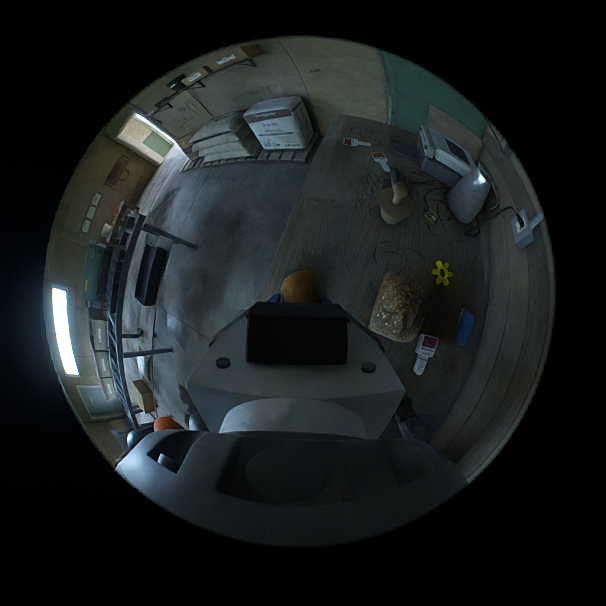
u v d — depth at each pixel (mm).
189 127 1350
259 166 1652
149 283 1299
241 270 1560
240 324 107
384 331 432
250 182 1647
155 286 1383
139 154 1624
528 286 119
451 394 396
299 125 1113
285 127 1124
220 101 928
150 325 1426
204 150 1461
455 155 289
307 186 575
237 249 1590
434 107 185
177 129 1307
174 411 1664
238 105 1070
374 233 515
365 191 530
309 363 73
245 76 525
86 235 1168
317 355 73
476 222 417
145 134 1316
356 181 539
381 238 509
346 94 761
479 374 319
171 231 1860
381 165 522
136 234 971
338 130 575
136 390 1239
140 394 1214
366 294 506
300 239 562
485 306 394
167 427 355
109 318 1015
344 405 54
